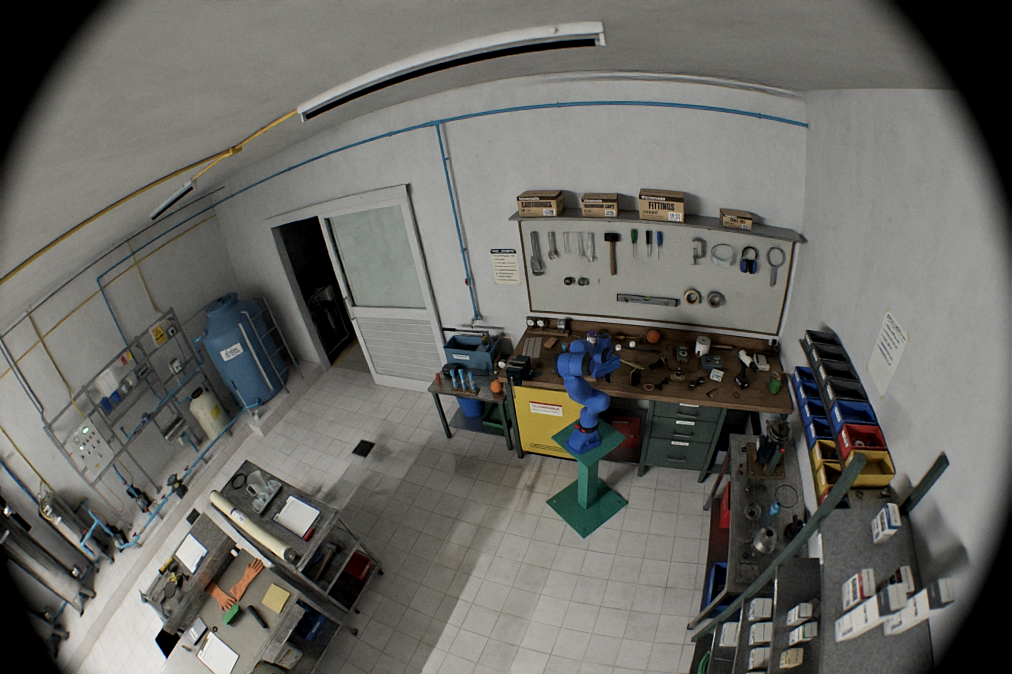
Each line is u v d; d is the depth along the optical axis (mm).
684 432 2453
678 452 2579
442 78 1617
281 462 3555
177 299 3579
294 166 2976
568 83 1957
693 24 635
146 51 211
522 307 3144
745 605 1137
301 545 1810
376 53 794
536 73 1932
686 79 1648
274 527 1915
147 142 561
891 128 634
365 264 3479
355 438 3739
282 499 2099
